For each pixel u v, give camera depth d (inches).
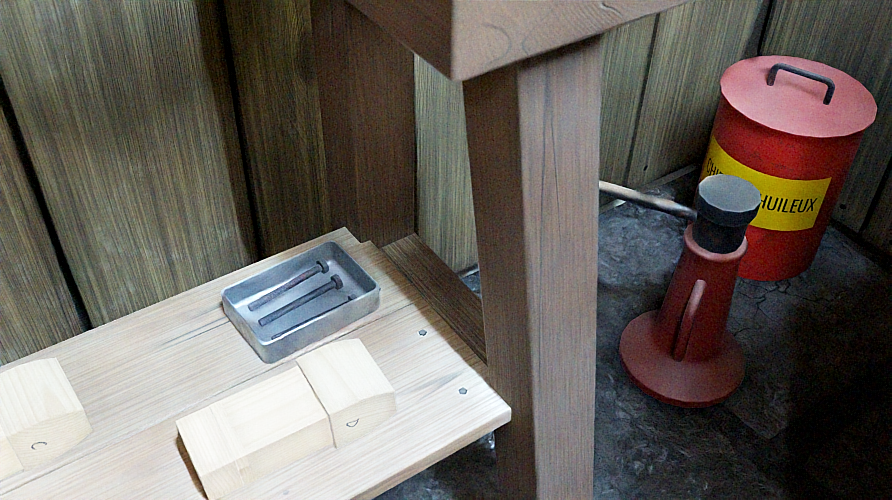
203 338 33.22
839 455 43.21
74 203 34.67
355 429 29.48
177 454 29.36
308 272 35.17
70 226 35.16
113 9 31.17
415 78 41.30
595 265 27.39
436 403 31.18
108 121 33.51
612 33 47.56
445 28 18.73
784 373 46.99
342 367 29.67
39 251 35.06
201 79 34.82
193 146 36.37
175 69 33.92
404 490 41.34
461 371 32.29
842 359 47.82
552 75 22.33
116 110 33.45
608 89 50.15
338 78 31.68
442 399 31.31
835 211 55.92
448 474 42.03
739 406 45.33
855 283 52.38
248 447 27.73
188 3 32.69
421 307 34.67
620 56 49.09
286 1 34.95
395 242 38.66
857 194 54.07
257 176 39.25
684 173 61.98
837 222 58.31
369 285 34.43
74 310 37.83
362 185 34.95
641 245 54.49
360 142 33.25
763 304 50.87
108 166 34.60
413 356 32.78
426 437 30.09
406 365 32.45
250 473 28.21
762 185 48.05
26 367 29.49
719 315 43.21
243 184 39.15
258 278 34.30
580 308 28.06
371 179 35.03
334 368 29.64
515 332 28.13
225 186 38.49
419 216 47.00
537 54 20.37
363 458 29.40
